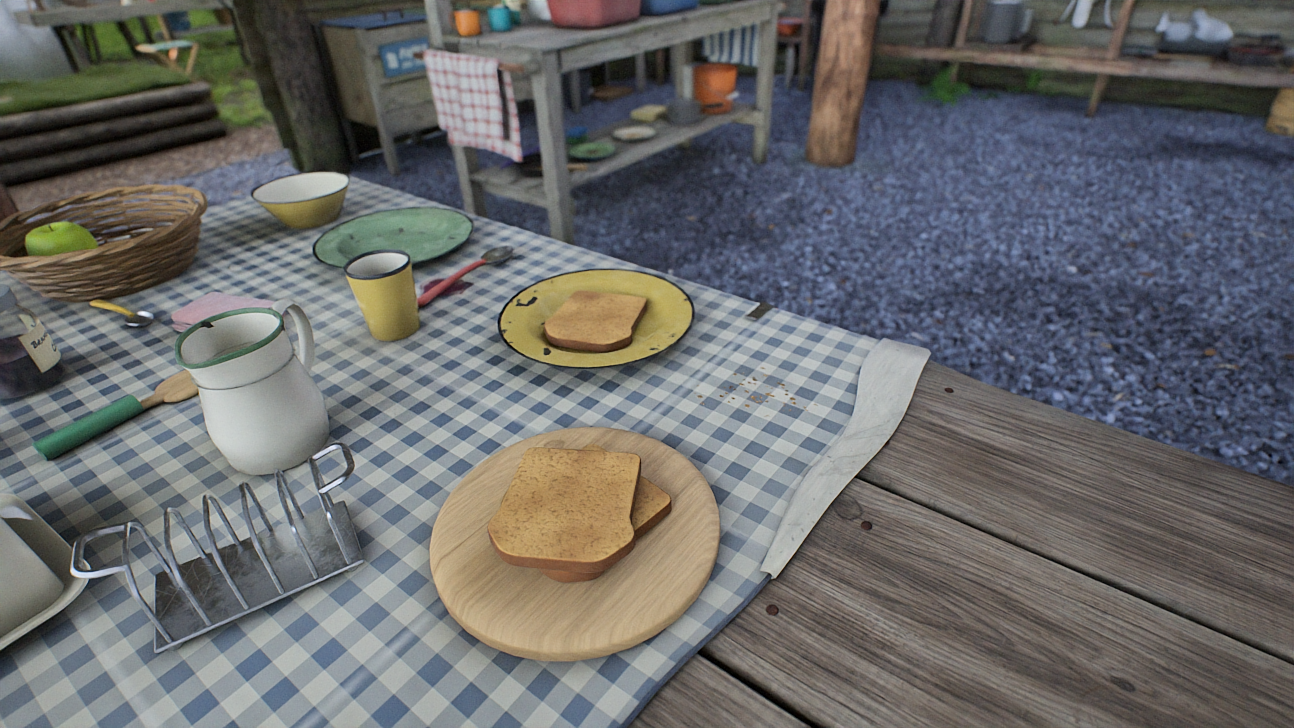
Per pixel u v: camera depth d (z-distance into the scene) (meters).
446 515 0.512
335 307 0.837
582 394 0.669
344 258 0.914
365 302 0.730
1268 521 0.510
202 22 9.757
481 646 0.439
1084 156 3.574
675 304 0.778
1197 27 3.893
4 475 0.592
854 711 0.397
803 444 0.596
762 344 0.736
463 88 2.267
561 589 0.453
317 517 0.525
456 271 0.913
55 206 0.953
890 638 0.437
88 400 0.685
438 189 3.432
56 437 0.603
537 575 0.463
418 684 0.419
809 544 0.504
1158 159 3.495
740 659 0.427
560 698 0.408
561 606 0.442
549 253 0.954
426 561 0.499
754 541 0.505
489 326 0.786
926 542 0.502
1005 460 0.574
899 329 2.173
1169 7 4.184
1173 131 3.913
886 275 2.475
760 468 0.572
